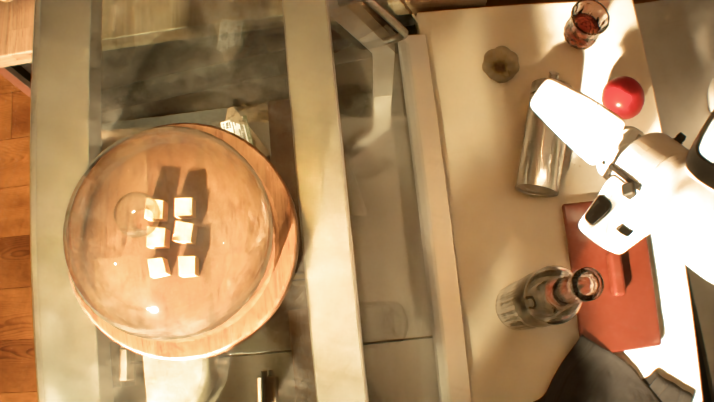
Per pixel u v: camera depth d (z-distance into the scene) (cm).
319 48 65.8
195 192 60.6
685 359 91.3
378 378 111.6
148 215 58.7
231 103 119.5
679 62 116.2
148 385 104.4
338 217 62.8
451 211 96.0
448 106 98.8
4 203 191.1
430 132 96.9
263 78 110.3
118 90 116.3
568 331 92.6
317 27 66.2
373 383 111.5
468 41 100.6
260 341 113.2
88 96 65.7
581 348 90.2
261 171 60.8
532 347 92.3
